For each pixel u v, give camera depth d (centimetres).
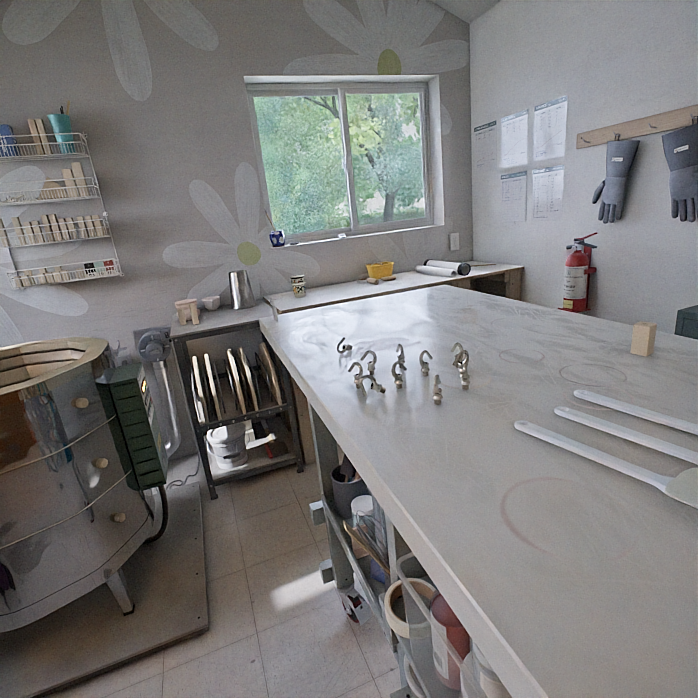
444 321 101.2
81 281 219.4
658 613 27.9
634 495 38.6
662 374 61.5
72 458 130.0
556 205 226.2
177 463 254.7
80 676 132.3
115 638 142.8
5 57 187.7
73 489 130.6
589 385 60.7
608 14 181.5
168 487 231.8
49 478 125.1
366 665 129.8
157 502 212.5
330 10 229.5
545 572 31.8
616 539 34.1
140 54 204.6
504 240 268.7
